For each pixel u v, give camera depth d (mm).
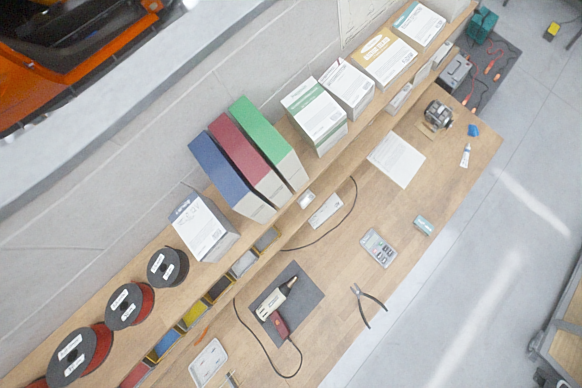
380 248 1447
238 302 1373
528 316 2016
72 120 536
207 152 713
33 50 2219
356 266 1447
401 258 1458
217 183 677
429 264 2220
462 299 2092
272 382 1221
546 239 2255
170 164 741
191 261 827
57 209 552
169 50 608
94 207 619
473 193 2460
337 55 1097
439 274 2182
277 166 704
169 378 1233
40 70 2276
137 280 802
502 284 2124
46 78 2282
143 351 725
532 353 1844
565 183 2456
